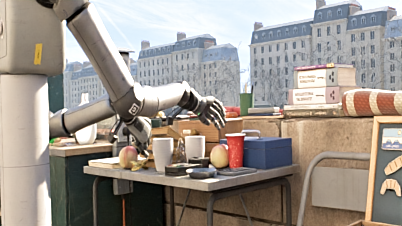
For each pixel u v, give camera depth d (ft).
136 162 6.558
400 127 4.352
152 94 5.057
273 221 7.264
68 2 4.357
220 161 6.379
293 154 6.931
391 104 5.918
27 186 4.784
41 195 4.878
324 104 6.740
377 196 4.385
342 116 6.585
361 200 5.890
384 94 6.037
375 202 4.388
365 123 6.111
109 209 8.194
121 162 6.782
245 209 6.915
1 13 4.760
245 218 7.668
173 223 8.429
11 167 4.765
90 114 5.616
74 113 5.689
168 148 6.349
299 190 6.875
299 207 6.884
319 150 6.613
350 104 6.340
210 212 5.516
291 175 6.565
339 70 6.750
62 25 4.784
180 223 8.805
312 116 6.865
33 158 4.814
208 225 5.523
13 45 4.560
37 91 4.850
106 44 4.599
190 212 8.597
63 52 4.857
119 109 4.779
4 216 4.819
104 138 9.582
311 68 6.990
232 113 7.922
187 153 6.560
